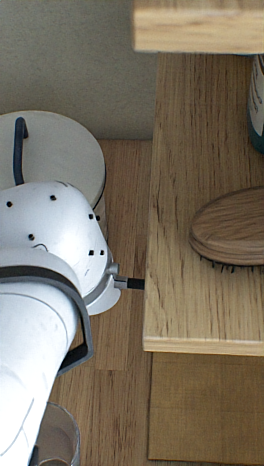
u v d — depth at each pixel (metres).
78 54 1.035
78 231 0.530
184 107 0.703
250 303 0.584
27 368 0.393
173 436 0.899
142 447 0.896
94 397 0.933
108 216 1.089
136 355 0.964
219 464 0.882
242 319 0.576
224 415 0.912
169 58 0.741
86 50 1.028
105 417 0.918
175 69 0.732
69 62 1.049
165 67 0.734
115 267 0.600
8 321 0.409
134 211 1.093
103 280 0.597
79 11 0.973
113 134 1.169
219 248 0.568
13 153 0.881
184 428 0.904
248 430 0.900
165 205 0.639
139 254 1.051
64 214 0.526
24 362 0.394
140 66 1.047
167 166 0.663
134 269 1.037
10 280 0.436
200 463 0.884
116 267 0.600
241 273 0.599
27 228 0.523
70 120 0.977
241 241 0.564
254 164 0.662
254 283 0.594
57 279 0.448
